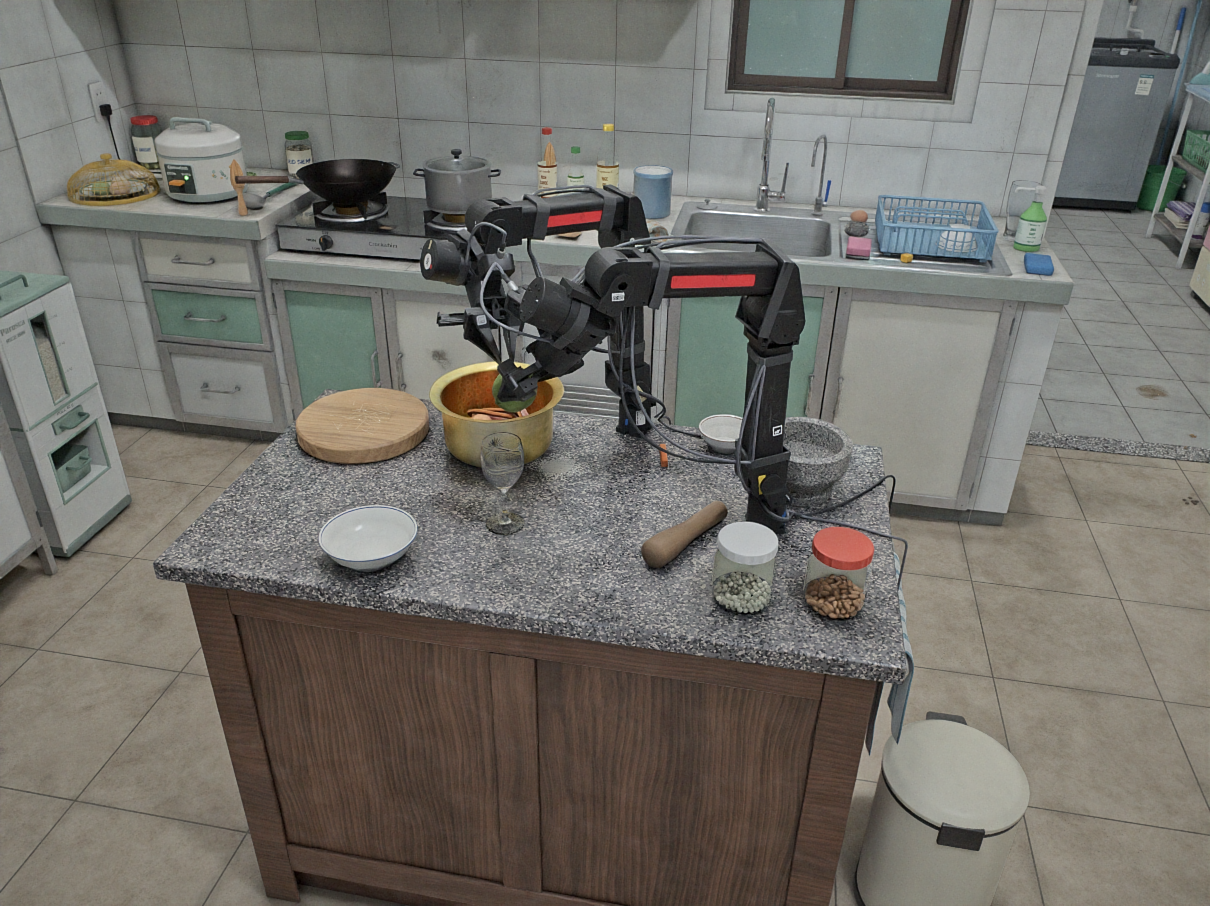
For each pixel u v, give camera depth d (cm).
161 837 197.8
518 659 141.9
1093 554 287.6
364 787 165.2
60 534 273.1
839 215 303.3
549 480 165.3
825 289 269.2
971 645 251.9
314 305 304.1
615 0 295.2
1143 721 229.5
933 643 252.4
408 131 328.1
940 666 244.9
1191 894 189.7
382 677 150.7
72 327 268.9
